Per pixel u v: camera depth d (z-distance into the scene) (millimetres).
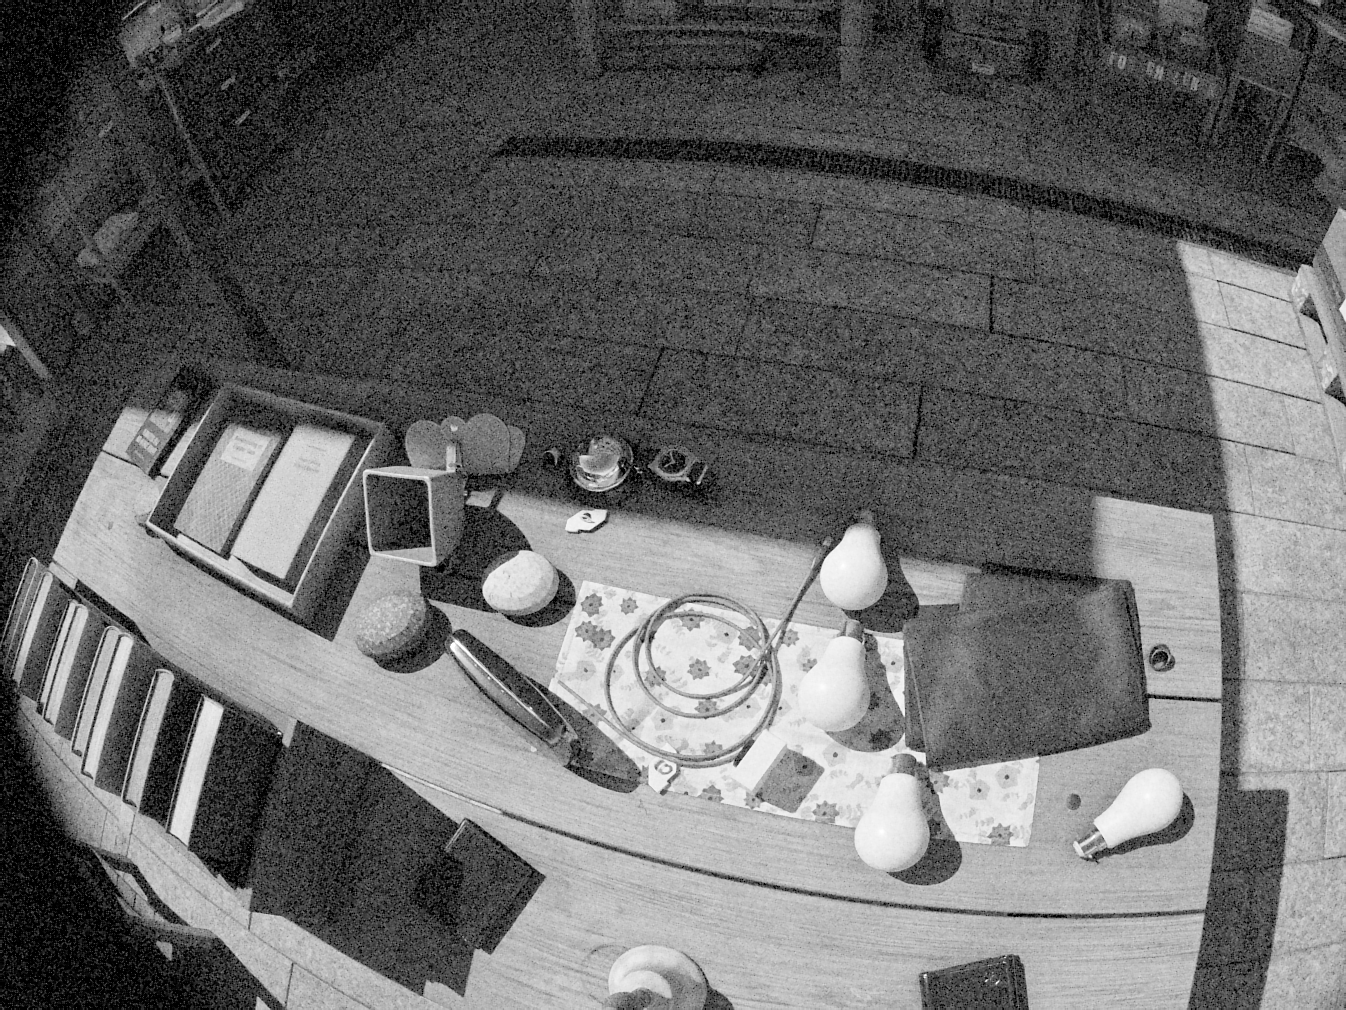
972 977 468
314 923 488
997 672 621
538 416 811
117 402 1889
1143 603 667
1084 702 599
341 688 631
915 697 619
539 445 789
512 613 664
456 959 488
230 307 1478
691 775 595
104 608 586
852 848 557
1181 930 480
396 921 503
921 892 532
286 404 793
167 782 382
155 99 1901
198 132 2070
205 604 675
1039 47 2502
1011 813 565
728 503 745
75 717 386
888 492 747
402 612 643
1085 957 481
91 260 1852
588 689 639
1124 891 512
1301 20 1877
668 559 712
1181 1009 433
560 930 513
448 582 699
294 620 670
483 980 479
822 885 540
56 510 1626
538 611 683
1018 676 618
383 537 677
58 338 1956
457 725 617
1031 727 591
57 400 1752
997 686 613
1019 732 589
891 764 581
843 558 646
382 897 515
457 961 487
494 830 563
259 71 2281
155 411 834
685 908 529
